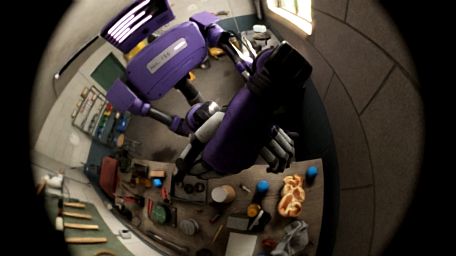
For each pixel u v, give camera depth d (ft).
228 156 0.785
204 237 1.693
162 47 1.597
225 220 1.800
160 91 2.129
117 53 7.239
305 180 1.730
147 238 1.697
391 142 0.318
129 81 1.548
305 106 2.984
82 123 4.296
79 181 2.235
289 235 1.300
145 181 2.355
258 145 0.930
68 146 3.073
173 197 2.122
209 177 0.941
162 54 1.682
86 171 3.275
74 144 3.682
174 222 1.920
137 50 7.610
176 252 1.543
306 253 0.985
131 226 1.905
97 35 2.548
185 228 1.701
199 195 2.138
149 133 7.775
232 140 0.764
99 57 5.183
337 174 1.332
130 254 0.773
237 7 5.744
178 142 6.607
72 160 3.280
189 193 2.141
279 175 1.929
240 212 1.814
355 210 0.638
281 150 1.133
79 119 4.268
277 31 3.688
